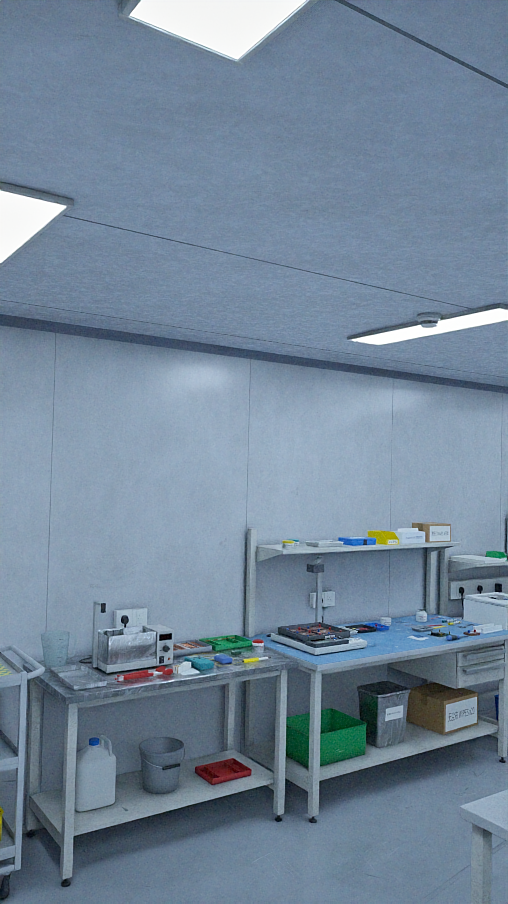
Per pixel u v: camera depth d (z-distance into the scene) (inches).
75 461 141.79
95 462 144.10
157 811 128.42
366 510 184.84
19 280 108.64
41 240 89.50
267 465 167.62
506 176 67.32
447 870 125.27
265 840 134.00
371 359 172.19
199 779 141.49
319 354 167.07
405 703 164.22
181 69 50.90
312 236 85.45
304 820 142.20
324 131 59.48
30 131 60.79
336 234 84.53
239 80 52.13
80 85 53.35
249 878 121.21
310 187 71.03
